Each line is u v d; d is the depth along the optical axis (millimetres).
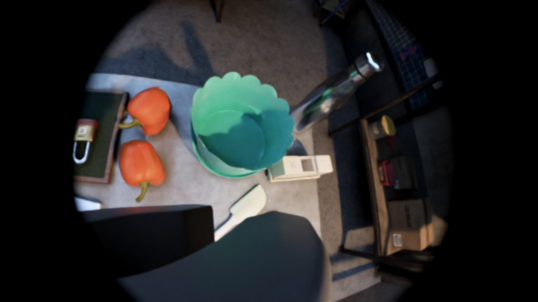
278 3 1539
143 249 54
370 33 1432
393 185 919
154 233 57
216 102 370
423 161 1023
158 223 59
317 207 456
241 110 426
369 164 972
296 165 374
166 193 328
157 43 965
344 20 1746
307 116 403
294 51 1419
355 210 1241
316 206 455
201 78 1025
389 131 925
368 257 900
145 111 287
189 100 392
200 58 1056
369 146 988
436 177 935
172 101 376
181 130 369
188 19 1095
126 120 329
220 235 341
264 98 366
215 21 1180
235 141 408
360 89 1552
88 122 270
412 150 1098
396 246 854
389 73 1274
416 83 1034
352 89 311
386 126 924
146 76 895
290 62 1361
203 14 1156
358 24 1562
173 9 1069
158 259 58
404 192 1033
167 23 1024
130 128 329
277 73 1274
